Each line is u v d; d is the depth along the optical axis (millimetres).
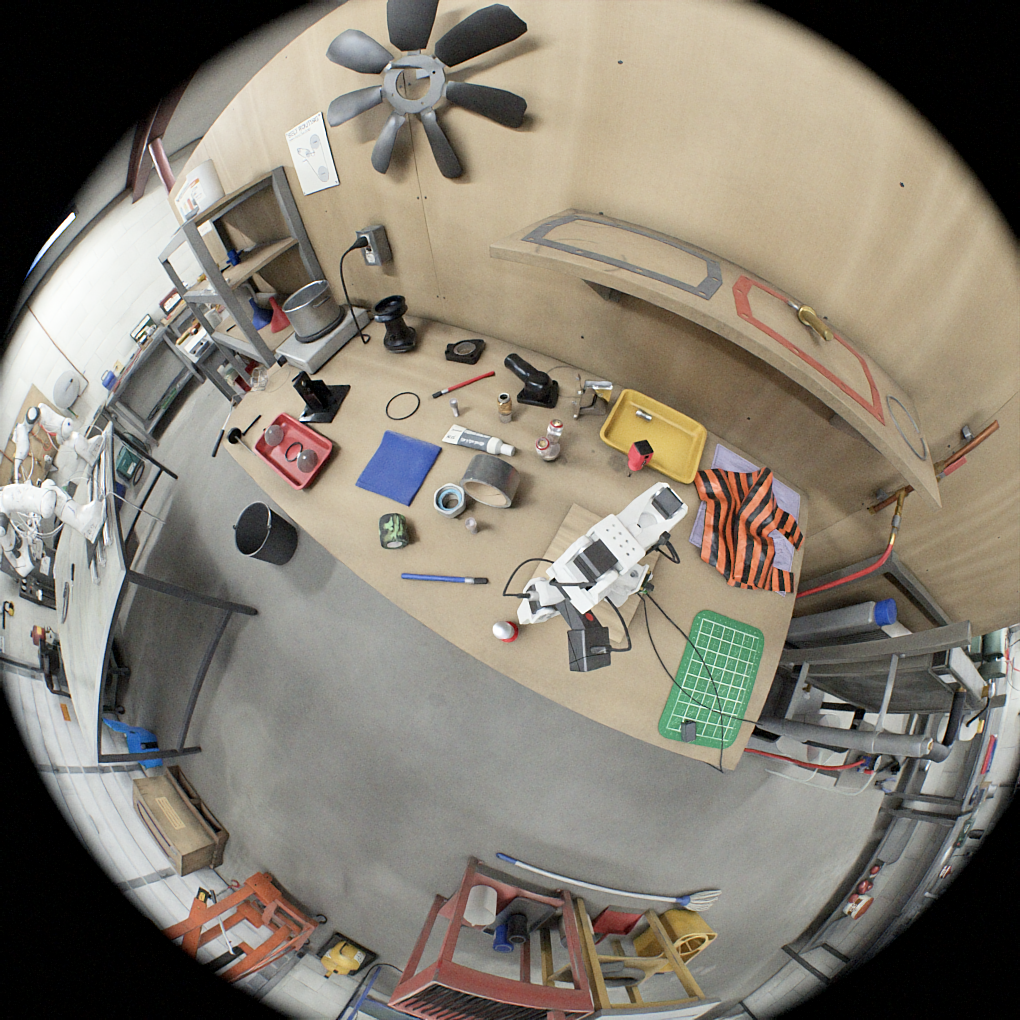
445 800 1030
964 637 165
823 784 910
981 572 244
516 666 482
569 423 657
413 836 931
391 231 548
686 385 603
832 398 232
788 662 728
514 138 281
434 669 1271
